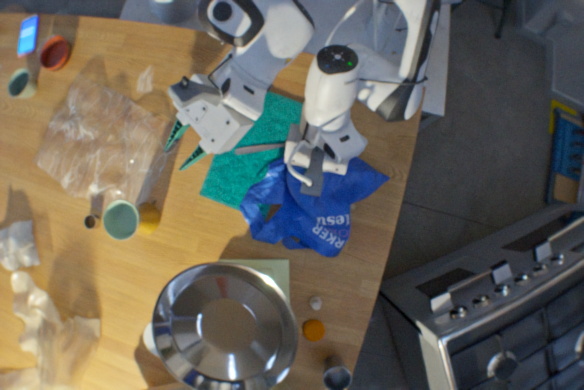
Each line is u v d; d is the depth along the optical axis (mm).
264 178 988
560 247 1101
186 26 1172
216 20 549
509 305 902
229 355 731
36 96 1016
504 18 1692
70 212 1005
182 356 706
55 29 1024
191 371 699
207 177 1007
